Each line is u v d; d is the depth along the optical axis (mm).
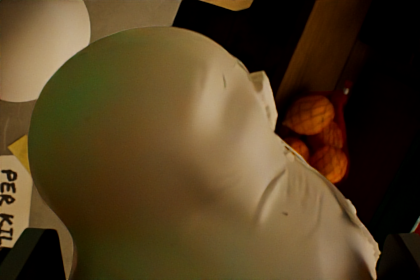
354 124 846
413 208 736
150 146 89
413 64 708
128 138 89
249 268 89
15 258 93
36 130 98
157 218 94
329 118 730
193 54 96
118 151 90
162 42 96
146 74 91
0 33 250
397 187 761
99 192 93
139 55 93
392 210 764
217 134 94
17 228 413
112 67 93
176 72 92
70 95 94
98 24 365
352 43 786
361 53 813
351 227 111
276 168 104
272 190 100
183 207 94
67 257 465
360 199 825
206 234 93
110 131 89
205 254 91
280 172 106
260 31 1648
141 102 89
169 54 94
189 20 1466
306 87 773
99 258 100
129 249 96
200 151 92
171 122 90
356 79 841
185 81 91
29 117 370
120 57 94
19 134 372
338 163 725
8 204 396
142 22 386
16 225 411
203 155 92
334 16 729
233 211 94
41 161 96
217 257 90
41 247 97
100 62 95
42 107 98
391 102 789
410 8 714
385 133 795
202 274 89
